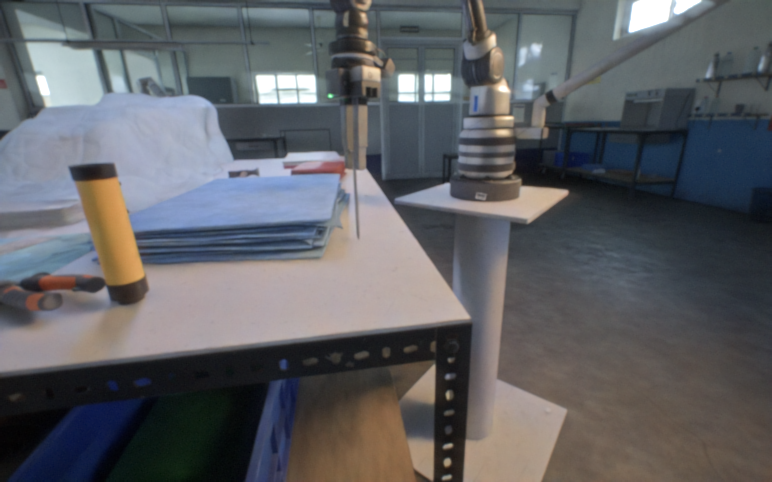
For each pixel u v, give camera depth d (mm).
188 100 1648
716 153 3706
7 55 4551
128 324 358
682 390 1254
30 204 757
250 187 816
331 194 708
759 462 989
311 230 538
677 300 1864
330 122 5511
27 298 363
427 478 958
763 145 3294
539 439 1061
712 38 3663
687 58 3934
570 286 2048
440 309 372
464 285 917
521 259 2459
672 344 1507
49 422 885
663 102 3833
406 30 5274
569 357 1441
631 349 1481
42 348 322
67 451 653
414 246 562
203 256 529
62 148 1034
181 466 695
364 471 783
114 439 781
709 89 3729
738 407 1176
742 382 1285
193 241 529
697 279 2096
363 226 677
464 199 832
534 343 1536
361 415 933
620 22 4882
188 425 790
